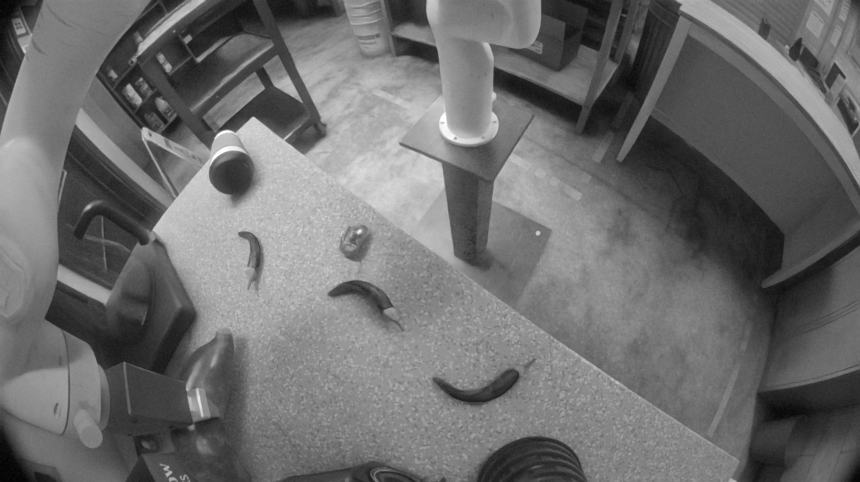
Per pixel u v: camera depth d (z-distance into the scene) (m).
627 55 1.715
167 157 1.898
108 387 0.093
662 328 1.023
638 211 1.270
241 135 0.422
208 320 0.286
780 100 0.487
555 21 1.169
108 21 0.055
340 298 0.287
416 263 0.296
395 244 0.307
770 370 0.735
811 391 0.396
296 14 2.805
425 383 0.246
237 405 0.241
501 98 1.666
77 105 0.076
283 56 1.113
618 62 1.454
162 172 1.289
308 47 2.263
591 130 1.510
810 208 0.677
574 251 1.222
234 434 0.226
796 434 0.407
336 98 1.823
